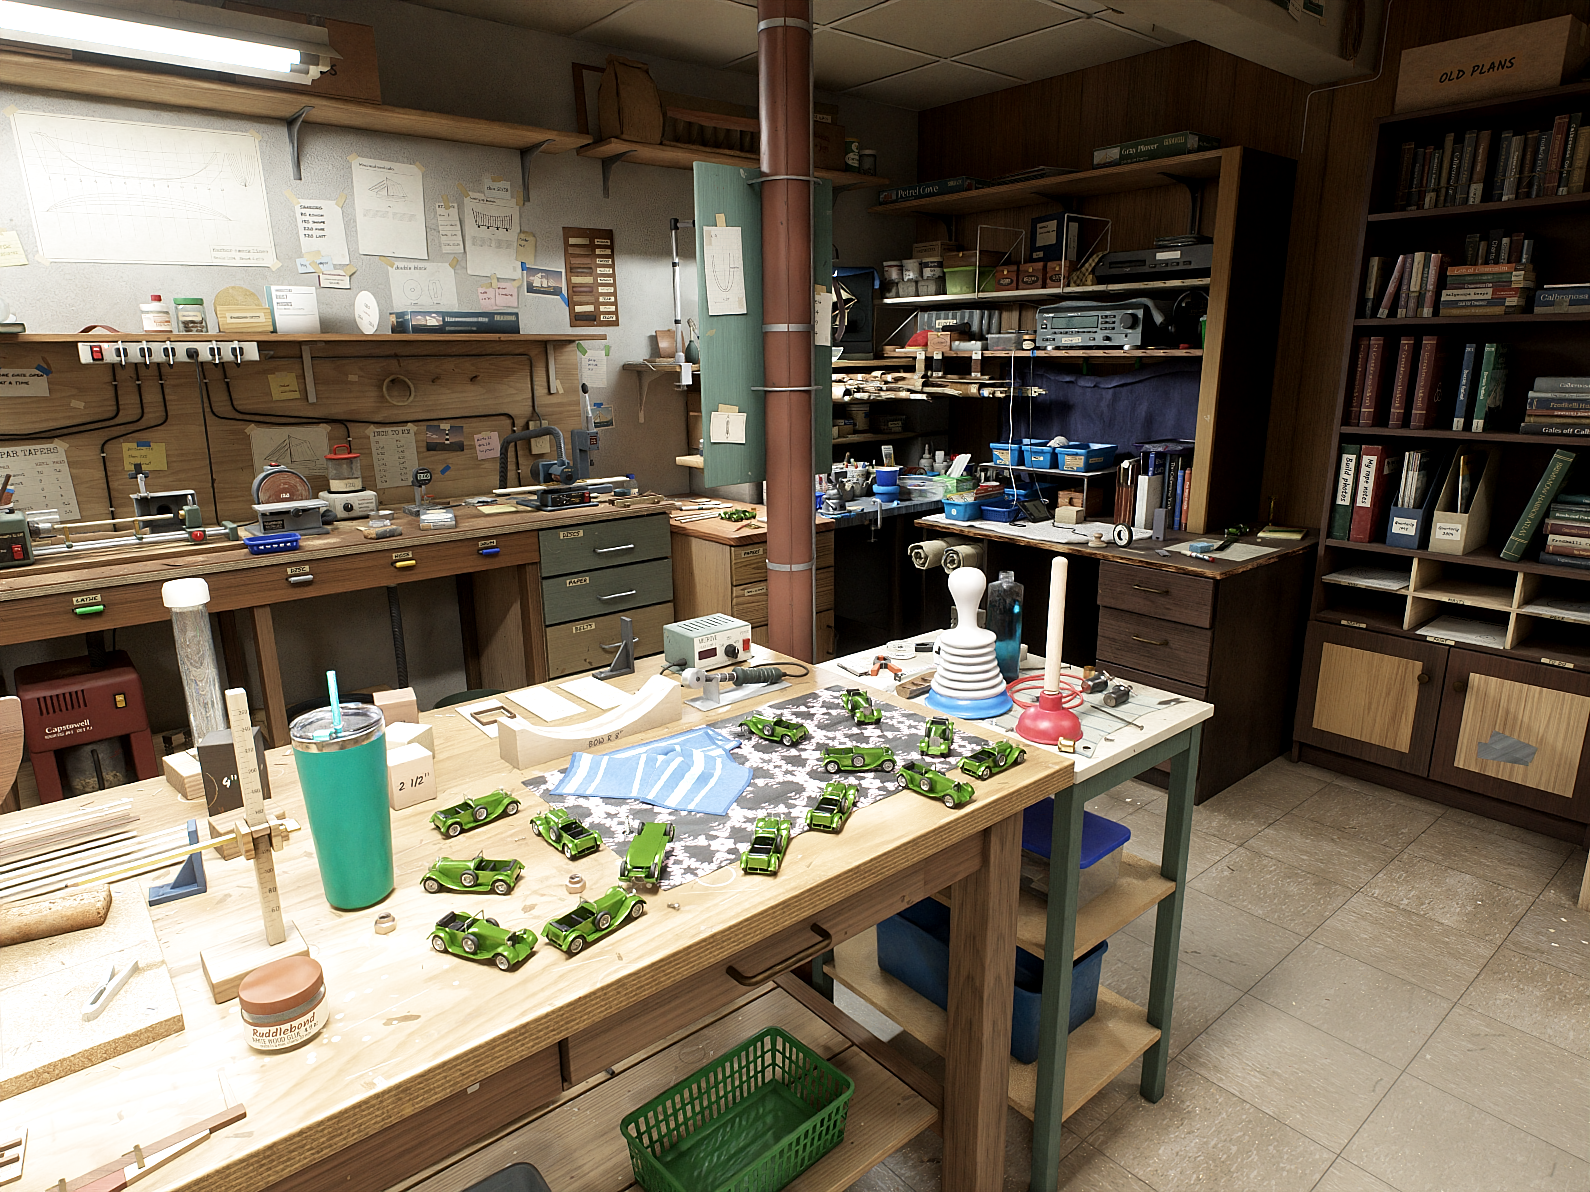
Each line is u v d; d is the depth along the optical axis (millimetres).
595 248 3452
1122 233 3673
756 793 1245
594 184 3410
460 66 3050
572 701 1583
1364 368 2869
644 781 1263
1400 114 2663
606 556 3001
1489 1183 1594
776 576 1870
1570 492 2638
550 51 3224
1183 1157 1651
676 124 3378
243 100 2549
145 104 2559
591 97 3322
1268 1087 1805
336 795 949
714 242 1705
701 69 3598
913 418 4165
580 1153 1403
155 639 2801
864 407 4068
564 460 3006
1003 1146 1479
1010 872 1348
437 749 1397
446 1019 831
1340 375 2891
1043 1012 1489
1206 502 3198
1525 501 2834
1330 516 2994
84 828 1175
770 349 1767
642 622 3133
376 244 2984
